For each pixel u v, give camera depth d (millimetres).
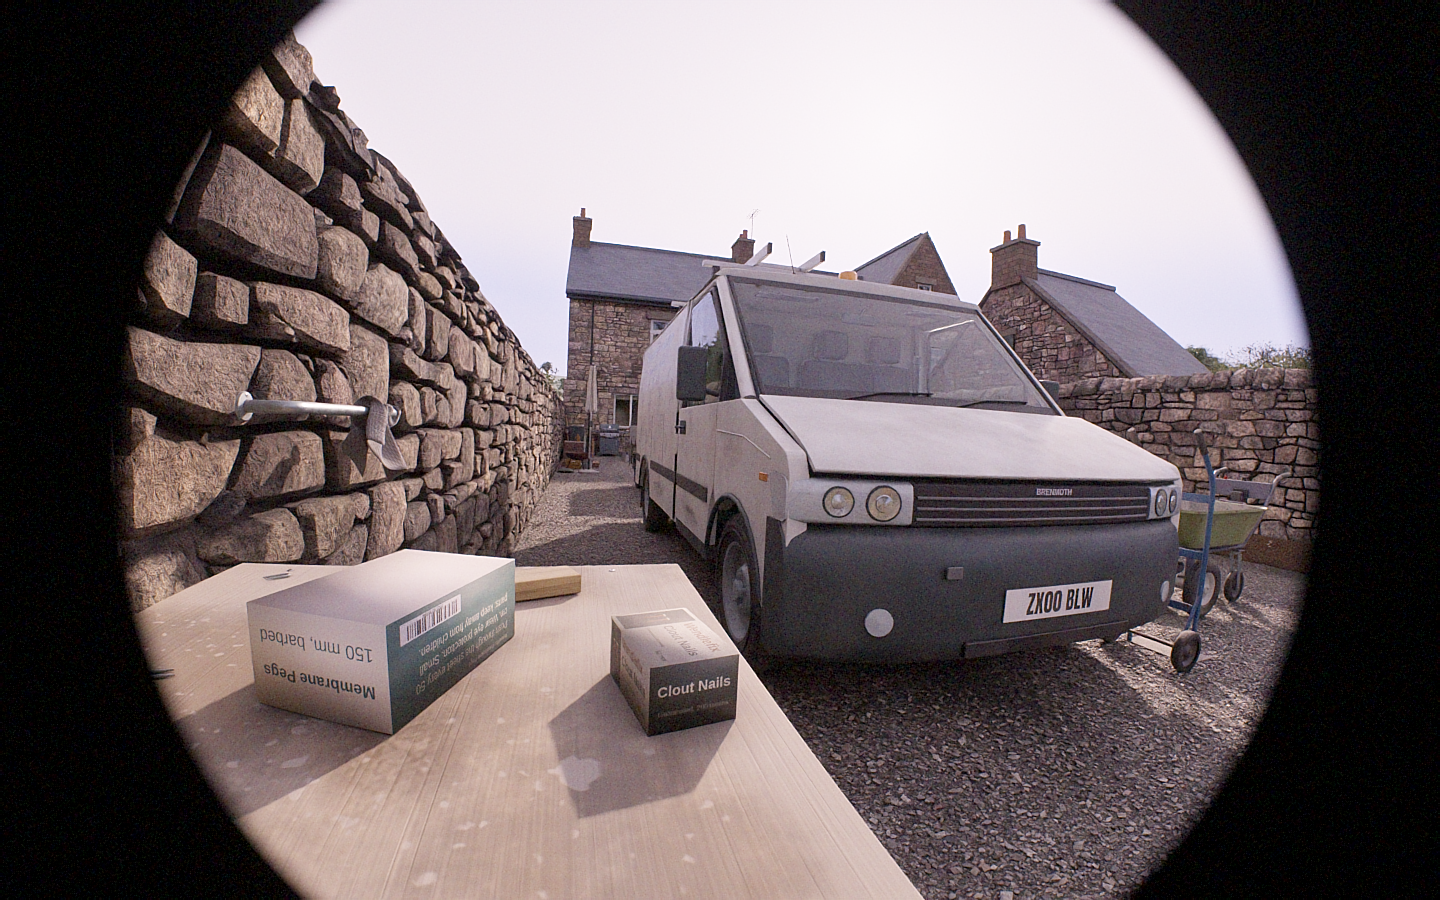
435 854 207
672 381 3799
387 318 1350
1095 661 2353
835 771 1544
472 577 396
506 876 201
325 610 302
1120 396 5995
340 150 949
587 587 617
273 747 260
